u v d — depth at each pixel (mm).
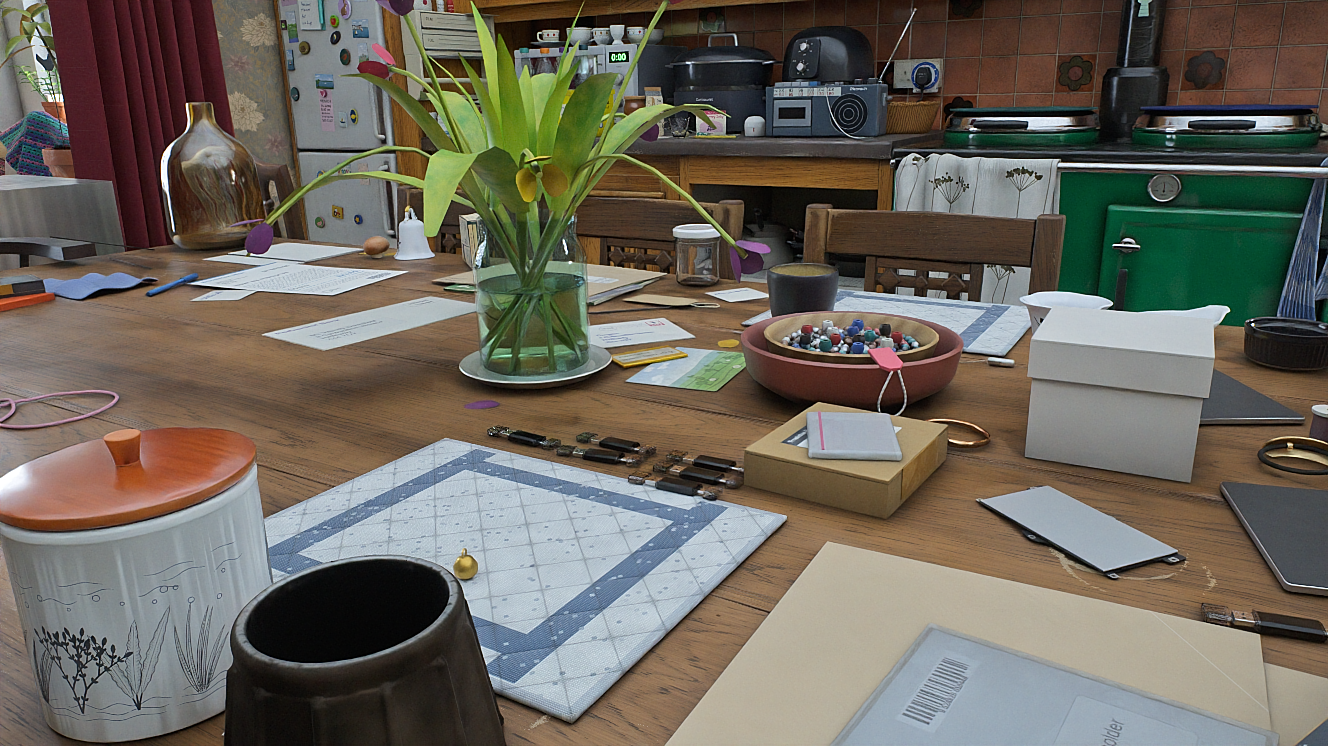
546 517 676
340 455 815
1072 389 746
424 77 3250
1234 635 511
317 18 3221
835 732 441
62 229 2530
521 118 928
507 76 899
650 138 1153
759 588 583
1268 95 2515
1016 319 1217
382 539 648
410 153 3240
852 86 2575
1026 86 2820
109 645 438
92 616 433
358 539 648
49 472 464
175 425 900
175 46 2912
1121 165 2080
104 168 2789
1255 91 2528
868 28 3019
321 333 961
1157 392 716
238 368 1088
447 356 1120
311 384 1021
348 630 447
